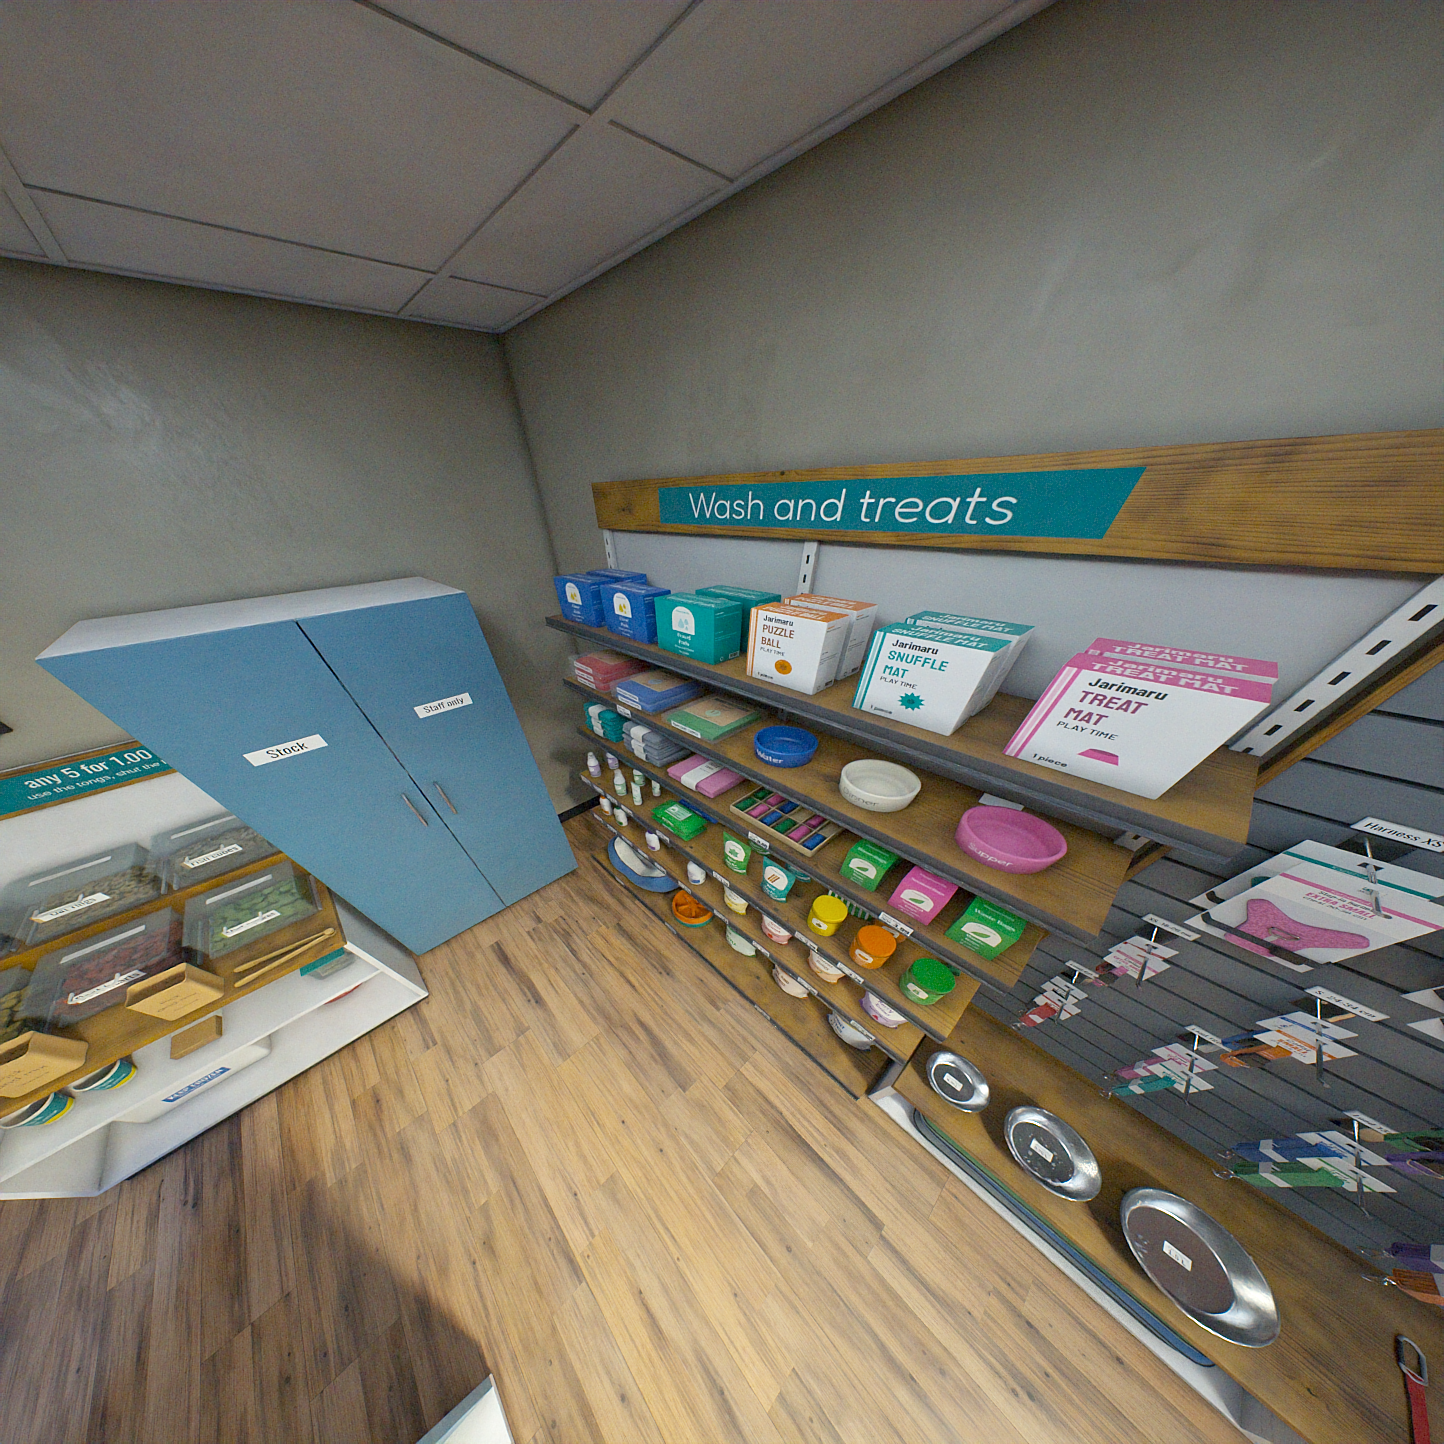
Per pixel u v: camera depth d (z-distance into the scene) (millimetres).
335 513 1276
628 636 1153
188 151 590
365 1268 1153
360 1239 1199
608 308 992
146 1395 1000
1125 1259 903
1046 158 494
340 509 1278
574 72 502
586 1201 1246
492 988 1794
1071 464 557
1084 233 502
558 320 1113
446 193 693
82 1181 1223
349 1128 1412
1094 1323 1036
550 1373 1005
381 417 1230
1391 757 523
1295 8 372
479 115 553
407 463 1319
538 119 563
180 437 1032
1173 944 814
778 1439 925
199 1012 1128
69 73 478
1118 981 935
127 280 888
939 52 495
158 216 711
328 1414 970
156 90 502
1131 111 445
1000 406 625
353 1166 1331
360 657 1122
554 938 1985
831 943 1142
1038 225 521
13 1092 966
